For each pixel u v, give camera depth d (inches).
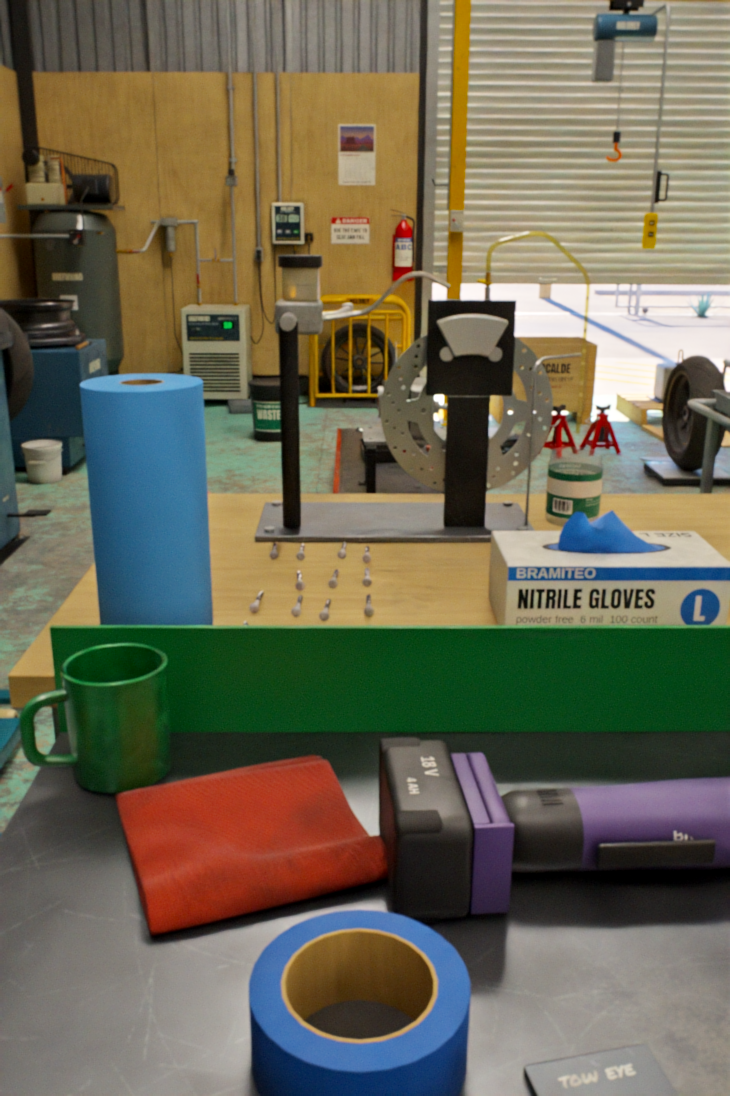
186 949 23.74
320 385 314.93
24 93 287.39
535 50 283.44
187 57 287.48
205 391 296.11
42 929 24.38
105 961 23.33
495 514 58.51
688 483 208.51
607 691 33.59
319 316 53.34
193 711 33.69
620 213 297.86
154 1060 20.55
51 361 210.67
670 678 33.46
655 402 278.77
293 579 48.75
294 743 33.27
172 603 40.51
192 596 41.05
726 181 295.58
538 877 26.44
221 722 33.83
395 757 26.64
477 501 55.59
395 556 52.21
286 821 28.47
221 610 44.78
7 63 283.19
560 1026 21.47
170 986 22.57
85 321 281.11
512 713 33.82
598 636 32.95
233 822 28.46
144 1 283.58
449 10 280.61
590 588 40.98
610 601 41.17
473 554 52.58
